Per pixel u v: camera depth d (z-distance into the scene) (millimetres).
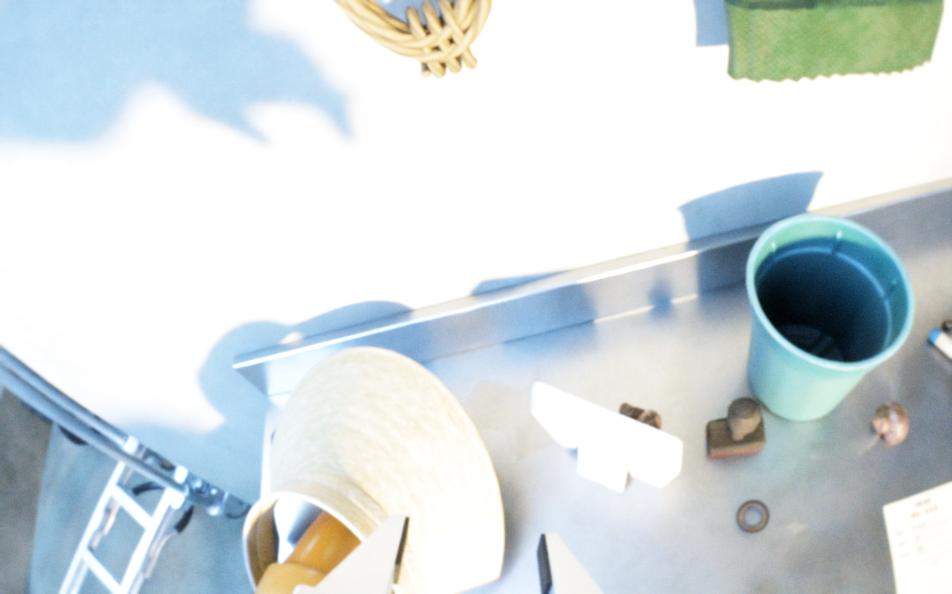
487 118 429
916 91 416
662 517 495
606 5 356
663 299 625
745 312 594
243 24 331
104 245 470
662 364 588
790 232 467
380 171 459
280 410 681
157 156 404
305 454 480
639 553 481
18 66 295
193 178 430
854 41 304
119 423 768
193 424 785
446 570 454
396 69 383
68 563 1574
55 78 317
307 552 440
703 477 506
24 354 591
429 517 455
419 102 410
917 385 478
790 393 461
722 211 543
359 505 429
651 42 383
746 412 454
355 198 479
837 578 404
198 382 689
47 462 1905
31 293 501
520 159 467
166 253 495
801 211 553
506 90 410
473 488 481
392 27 303
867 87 416
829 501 450
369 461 463
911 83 409
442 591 452
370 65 377
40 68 305
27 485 1750
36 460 1854
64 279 495
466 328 624
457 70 333
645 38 380
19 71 299
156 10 303
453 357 662
